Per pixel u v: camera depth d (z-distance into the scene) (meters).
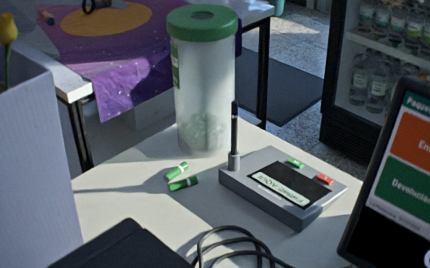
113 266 0.469
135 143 2.000
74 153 1.944
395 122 0.456
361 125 2.081
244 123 0.926
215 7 0.766
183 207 0.738
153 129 2.084
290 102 2.681
